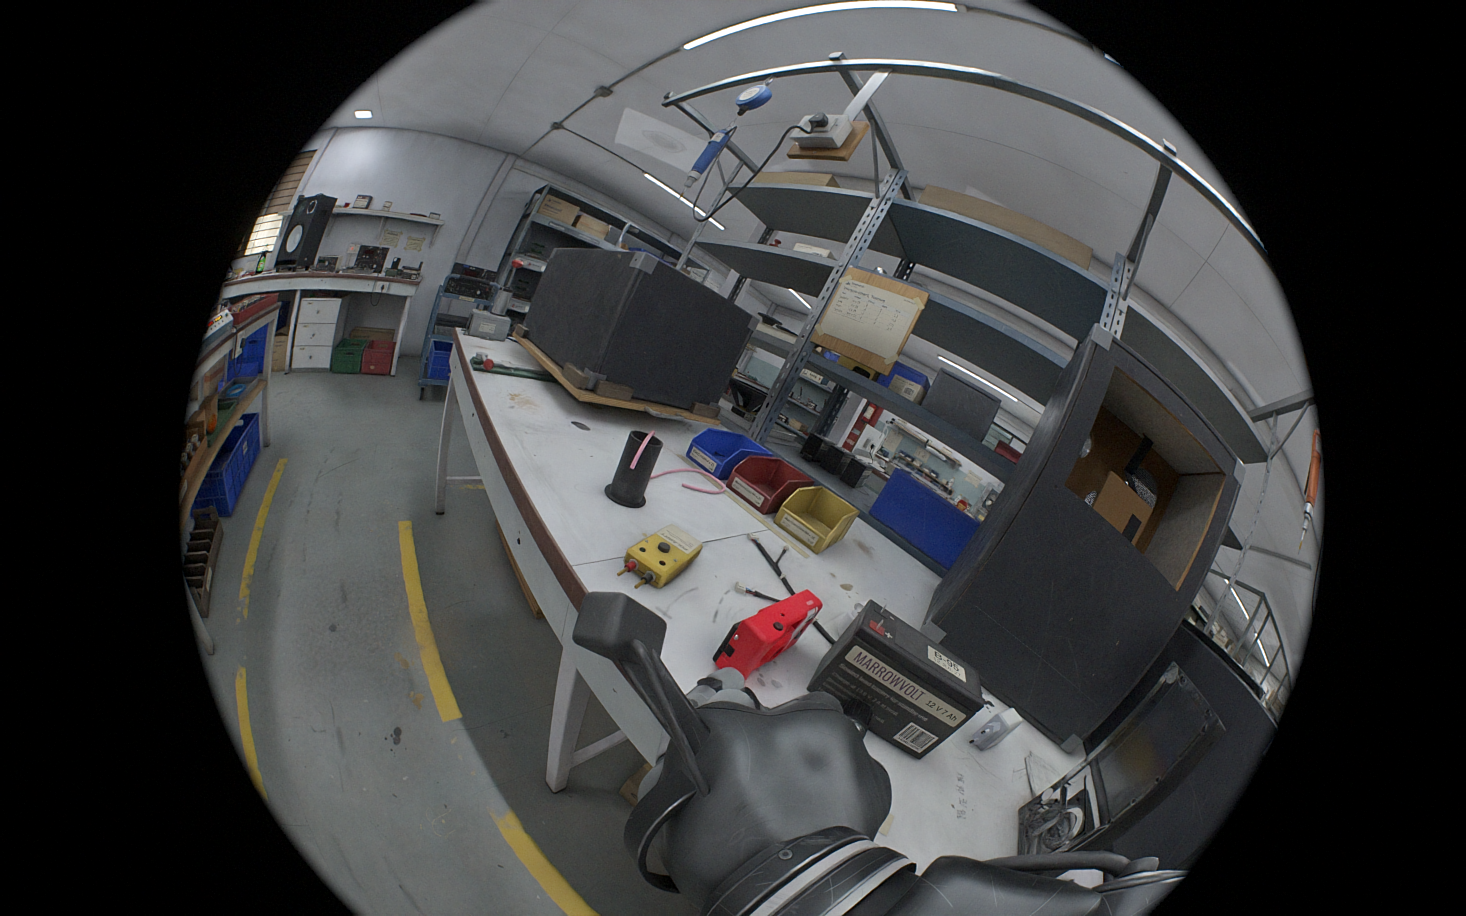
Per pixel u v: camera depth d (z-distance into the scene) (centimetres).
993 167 71.2
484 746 59.9
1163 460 40.2
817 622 42.7
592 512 42.0
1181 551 29.5
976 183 87.3
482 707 69.1
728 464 73.2
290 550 46.3
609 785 70.5
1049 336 163.6
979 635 46.1
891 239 114.2
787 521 65.4
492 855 35.4
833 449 130.6
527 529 40.5
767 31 40.4
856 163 118.3
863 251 95.4
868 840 6.5
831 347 103.3
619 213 305.7
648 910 40.9
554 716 47.0
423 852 23.2
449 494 130.5
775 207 131.6
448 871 23.6
